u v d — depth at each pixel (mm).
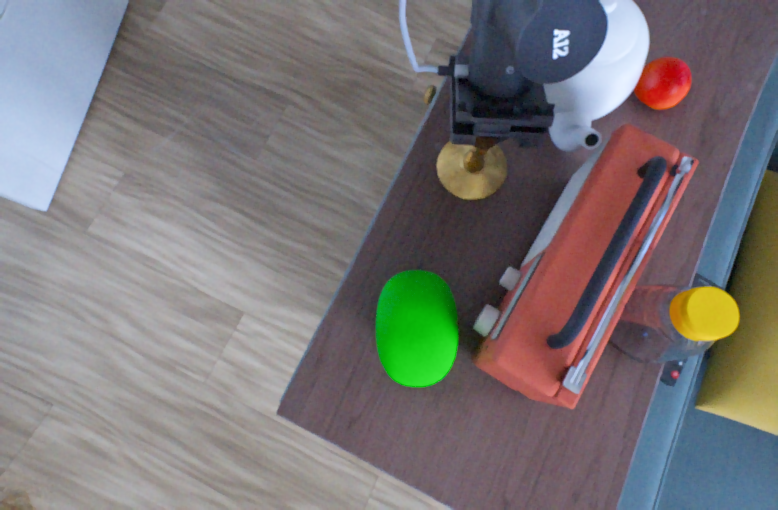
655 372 529
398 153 1413
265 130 1431
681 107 604
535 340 404
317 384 526
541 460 508
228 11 1528
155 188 1389
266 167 1403
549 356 401
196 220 1365
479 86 414
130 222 1365
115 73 1476
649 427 666
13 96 1211
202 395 1253
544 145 593
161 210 1373
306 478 1205
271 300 1310
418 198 577
